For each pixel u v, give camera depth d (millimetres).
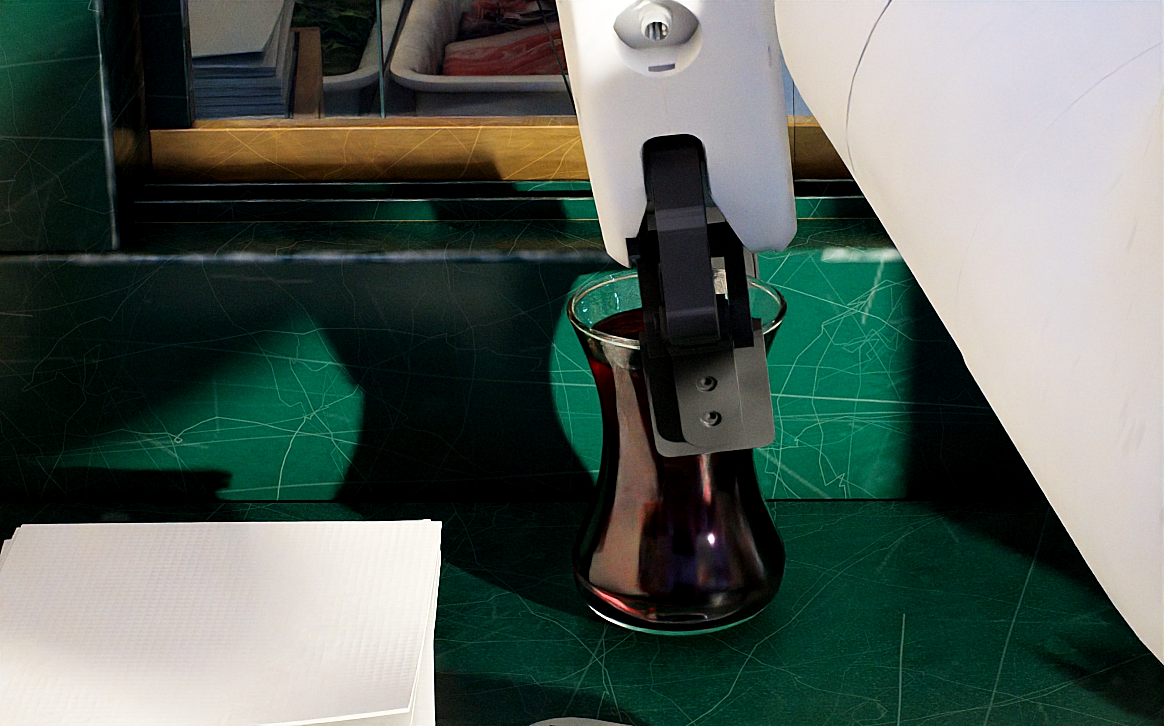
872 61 441
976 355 424
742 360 760
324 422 894
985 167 415
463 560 861
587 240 879
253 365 887
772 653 804
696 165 702
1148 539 385
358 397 890
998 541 866
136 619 763
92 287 879
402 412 892
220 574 787
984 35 421
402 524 816
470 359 885
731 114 694
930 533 872
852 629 816
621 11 689
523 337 881
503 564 858
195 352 886
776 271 871
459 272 874
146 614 766
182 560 796
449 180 914
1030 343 405
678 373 754
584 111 697
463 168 912
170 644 750
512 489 900
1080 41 409
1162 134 369
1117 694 778
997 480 894
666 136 703
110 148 868
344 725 713
